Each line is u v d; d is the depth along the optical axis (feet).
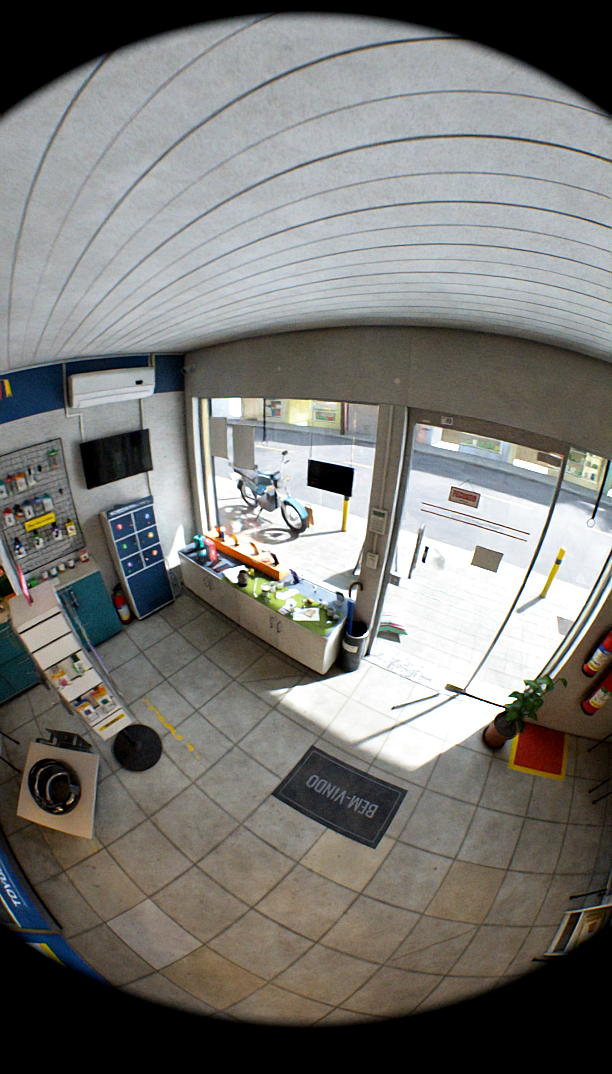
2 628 4.564
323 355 5.908
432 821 3.634
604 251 0.615
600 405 3.020
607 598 3.699
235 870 2.715
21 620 2.577
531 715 4.257
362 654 8.303
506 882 1.548
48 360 4.823
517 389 3.932
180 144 0.490
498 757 4.743
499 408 4.260
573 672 4.417
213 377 8.111
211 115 0.331
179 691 6.857
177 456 9.787
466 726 5.833
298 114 0.386
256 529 16.067
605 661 3.818
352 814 4.065
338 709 6.738
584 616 4.360
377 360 5.282
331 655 7.593
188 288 2.828
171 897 1.756
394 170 0.769
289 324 5.359
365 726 6.229
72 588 6.610
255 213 1.345
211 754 5.298
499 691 6.648
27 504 5.633
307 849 3.315
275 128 0.484
